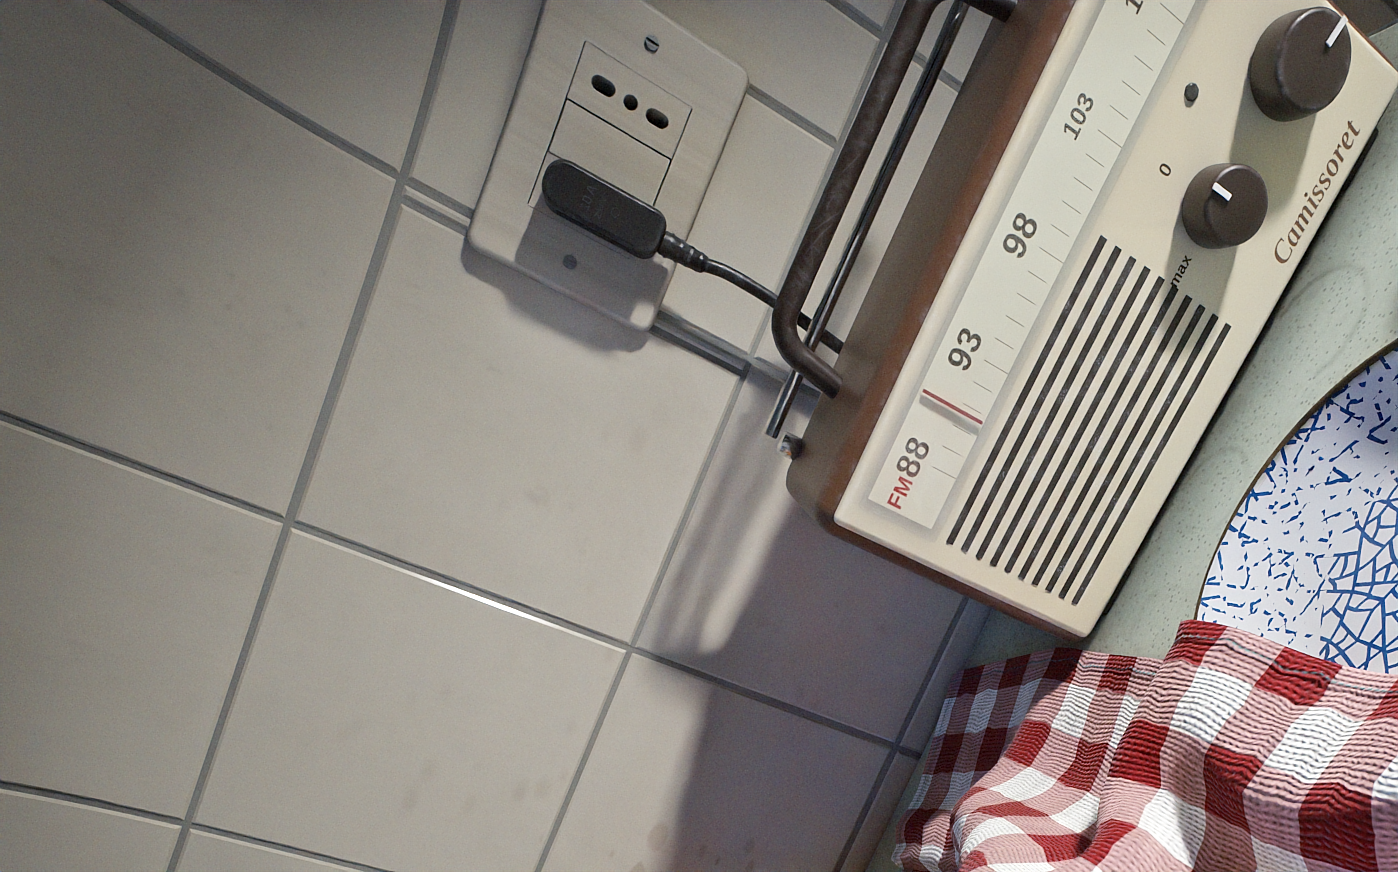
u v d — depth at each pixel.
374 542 0.451
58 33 0.376
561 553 0.478
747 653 0.523
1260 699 0.308
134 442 0.411
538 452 0.460
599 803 0.525
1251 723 0.304
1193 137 0.358
